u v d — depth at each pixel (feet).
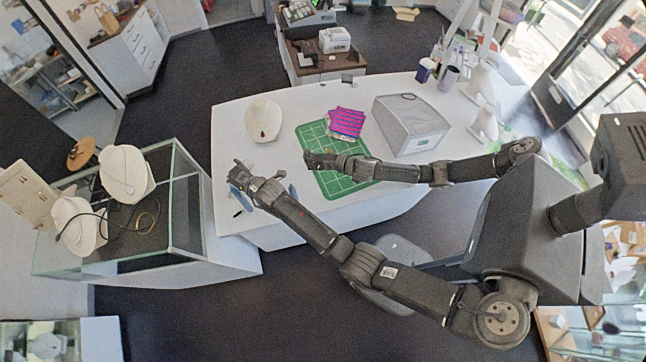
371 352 4.033
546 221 0.927
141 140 6.616
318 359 3.984
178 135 6.653
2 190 1.082
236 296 4.575
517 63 9.422
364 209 3.685
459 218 5.395
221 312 4.390
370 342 4.137
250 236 3.355
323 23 4.828
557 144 6.728
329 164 2.327
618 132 0.460
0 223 2.229
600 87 4.632
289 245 4.734
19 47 4.809
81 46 4.827
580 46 5.149
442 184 2.176
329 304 4.539
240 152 2.785
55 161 3.924
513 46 10.471
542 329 3.692
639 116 0.409
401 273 1.345
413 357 3.927
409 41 9.339
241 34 9.580
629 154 0.407
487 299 0.944
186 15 9.084
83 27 4.795
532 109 7.605
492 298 0.927
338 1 10.448
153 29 7.702
